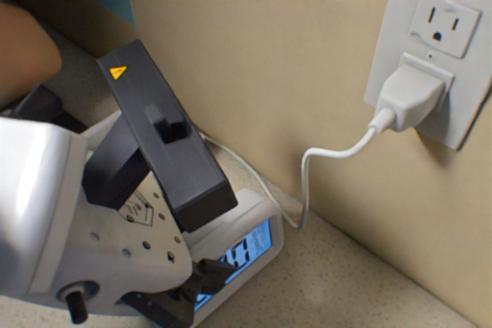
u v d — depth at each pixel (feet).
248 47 1.294
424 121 1.002
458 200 1.088
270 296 1.352
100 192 0.845
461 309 1.317
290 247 1.453
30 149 0.586
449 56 0.877
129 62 0.909
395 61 0.965
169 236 0.982
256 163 1.638
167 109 0.822
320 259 1.426
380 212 1.313
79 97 1.903
